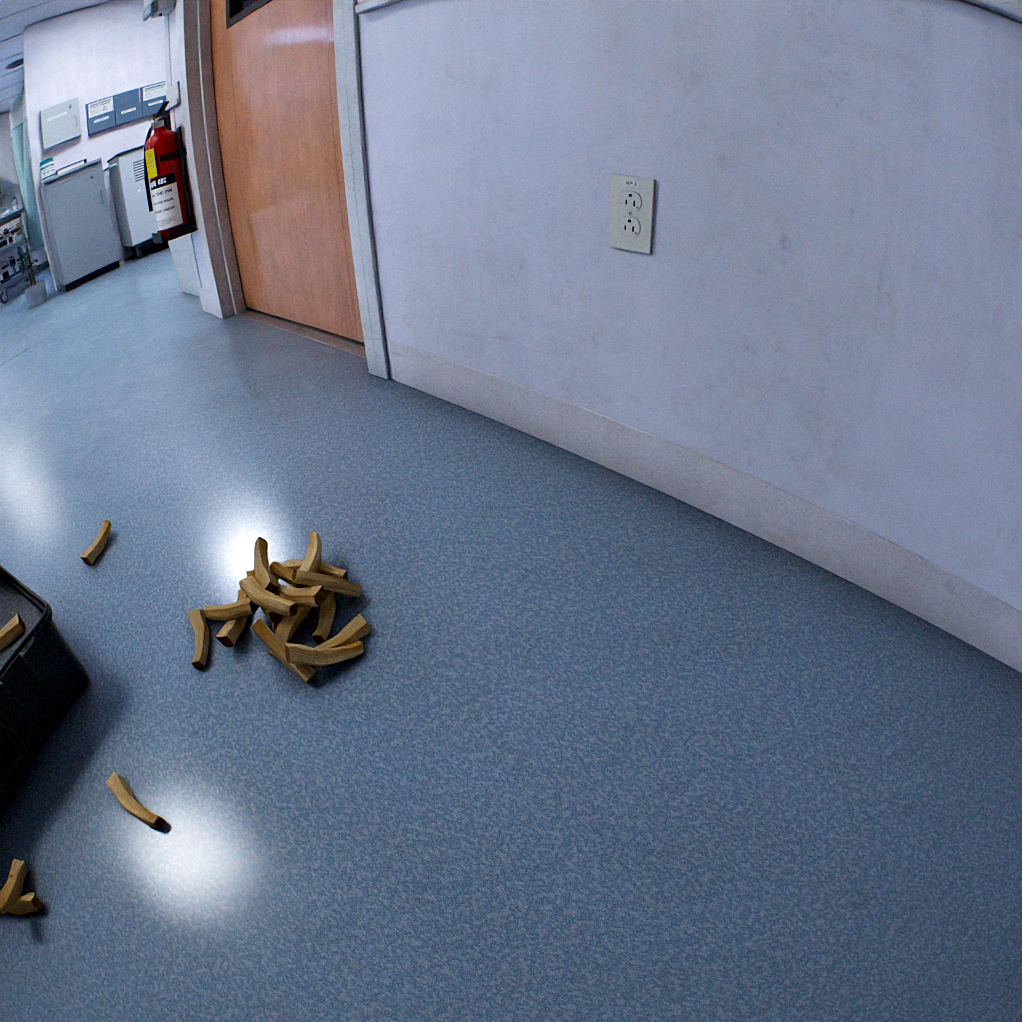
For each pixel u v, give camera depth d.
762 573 0.793
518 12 0.595
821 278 0.584
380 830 0.522
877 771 0.525
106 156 2.932
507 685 0.668
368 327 1.235
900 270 0.504
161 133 1.305
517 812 0.540
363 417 1.163
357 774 0.573
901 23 0.307
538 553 0.842
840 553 0.758
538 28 0.599
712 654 0.688
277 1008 0.349
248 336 1.609
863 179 0.473
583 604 0.764
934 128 0.369
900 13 0.298
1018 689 0.562
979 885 0.366
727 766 0.565
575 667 0.685
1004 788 0.453
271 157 1.281
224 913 0.425
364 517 0.914
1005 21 0.204
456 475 0.995
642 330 0.810
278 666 0.686
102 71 2.425
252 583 0.715
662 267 0.729
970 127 0.334
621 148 0.657
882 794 0.500
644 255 0.737
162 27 2.560
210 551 0.856
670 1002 0.362
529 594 0.780
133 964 0.347
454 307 1.042
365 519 0.910
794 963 0.369
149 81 2.818
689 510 0.908
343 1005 0.363
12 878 0.356
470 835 0.520
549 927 0.438
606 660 0.691
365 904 0.455
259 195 1.414
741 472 0.819
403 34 0.727
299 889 0.460
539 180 0.770
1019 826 0.402
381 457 1.045
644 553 0.835
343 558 0.841
